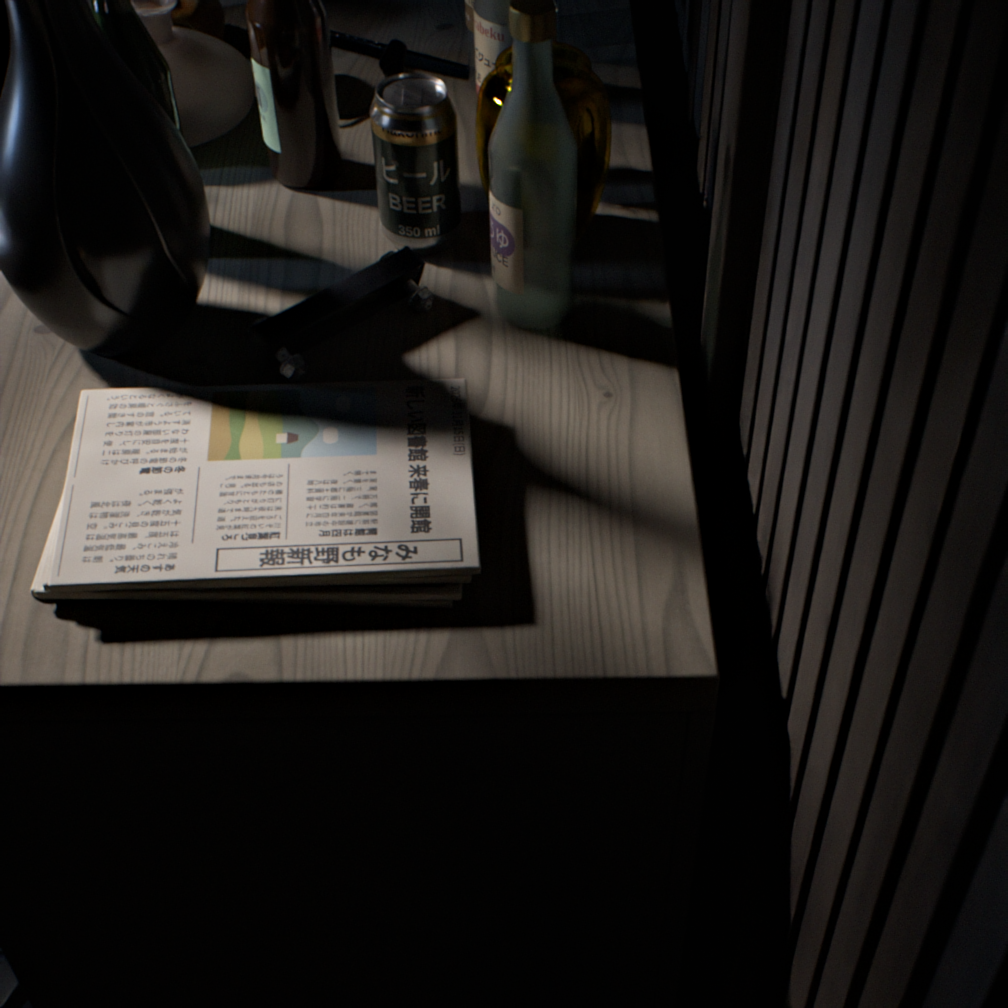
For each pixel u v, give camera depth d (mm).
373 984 1223
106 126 983
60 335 1086
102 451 1014
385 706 955
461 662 949
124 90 988
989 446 545
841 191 784
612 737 992
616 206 1276
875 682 732
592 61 1427
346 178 1285
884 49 708
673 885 1133
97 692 930
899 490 685
